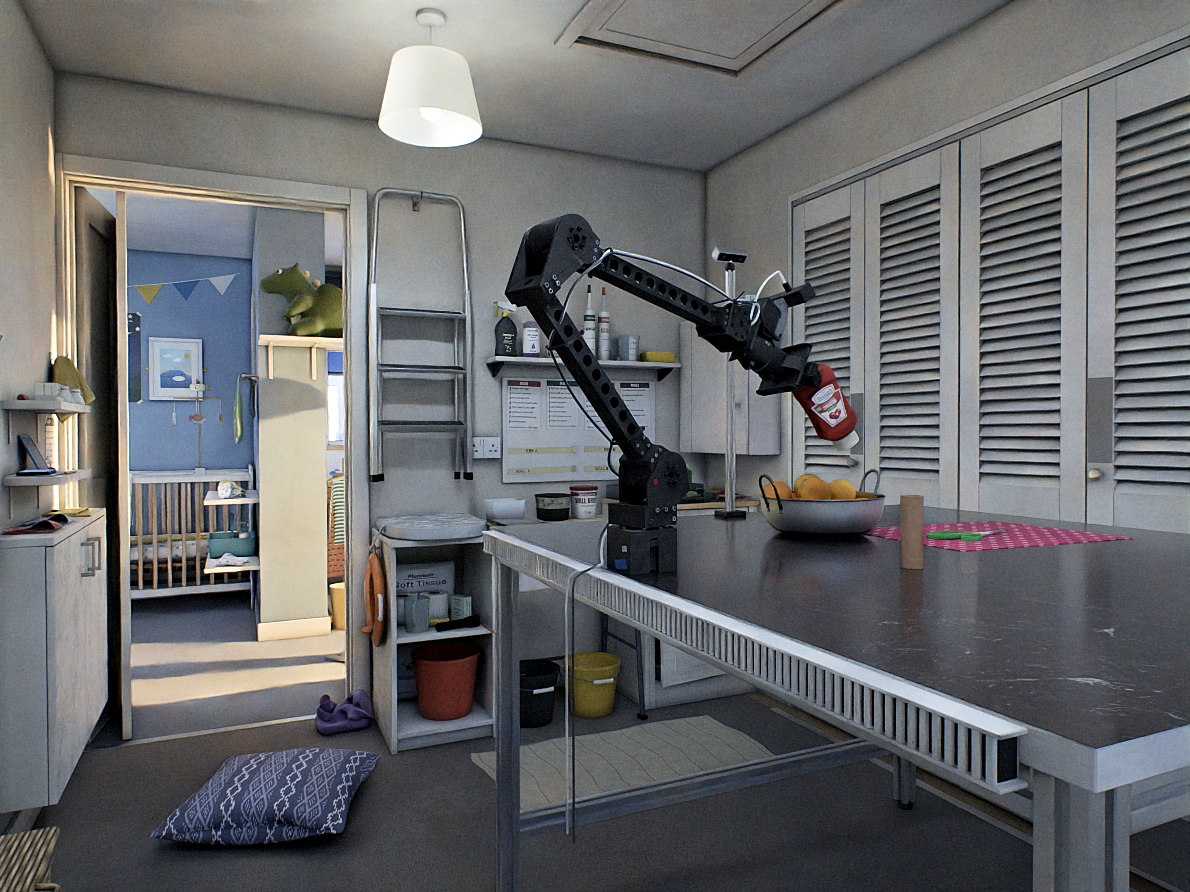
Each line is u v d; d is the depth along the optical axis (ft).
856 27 7.862
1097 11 6.674
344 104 9.667
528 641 11.137
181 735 9.514
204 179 9.331
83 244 9.126
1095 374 6.716
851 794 7.935
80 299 9.122
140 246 16.966
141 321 17.341
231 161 9.496
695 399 11.503
